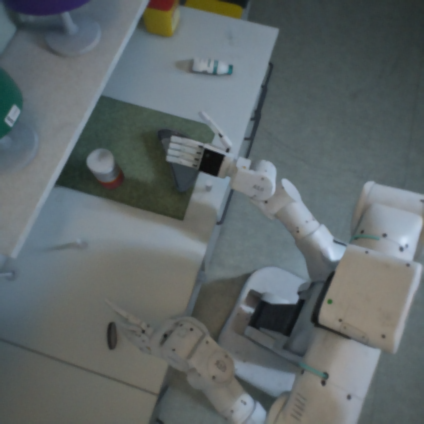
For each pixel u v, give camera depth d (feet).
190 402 5.699
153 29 4.478
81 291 3.432
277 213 3.052
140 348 2.920
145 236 3.622
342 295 1.515
